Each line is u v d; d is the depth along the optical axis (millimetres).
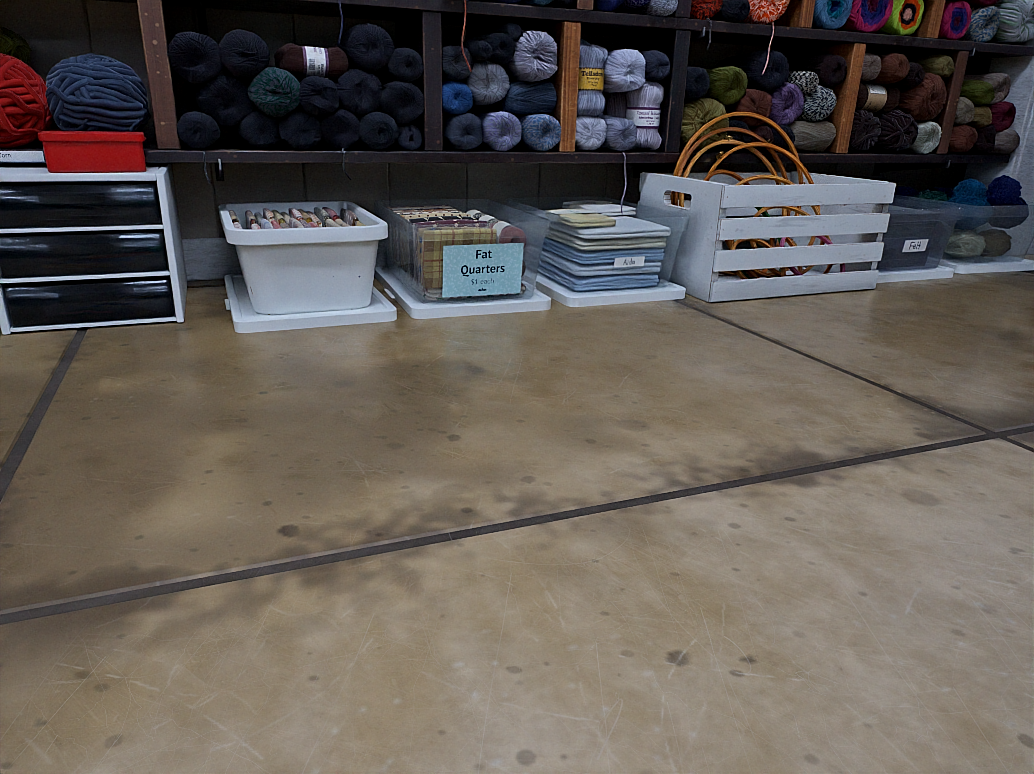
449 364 1135
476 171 1787
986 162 2067
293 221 1352
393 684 502
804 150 1859
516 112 1568
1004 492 786
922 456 865
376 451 841
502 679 509
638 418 952
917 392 1070
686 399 1020
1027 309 1568
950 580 632
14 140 1252
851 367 1170
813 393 1055
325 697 489
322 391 1014
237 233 1220
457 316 1399
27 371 1059
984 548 681
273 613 569
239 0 1341
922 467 838
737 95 1718
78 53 1423
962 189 2009
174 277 1281
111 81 1260
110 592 590
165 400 969
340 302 1344
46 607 573
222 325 1303
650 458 842
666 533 692
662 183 1658
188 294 1507
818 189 1553
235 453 828
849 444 892
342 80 1402
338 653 529
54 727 460
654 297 1553
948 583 628
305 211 1603
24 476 765
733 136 1743
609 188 1932
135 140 1206
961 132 1991
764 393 1050
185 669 510
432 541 674
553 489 767
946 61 1899
